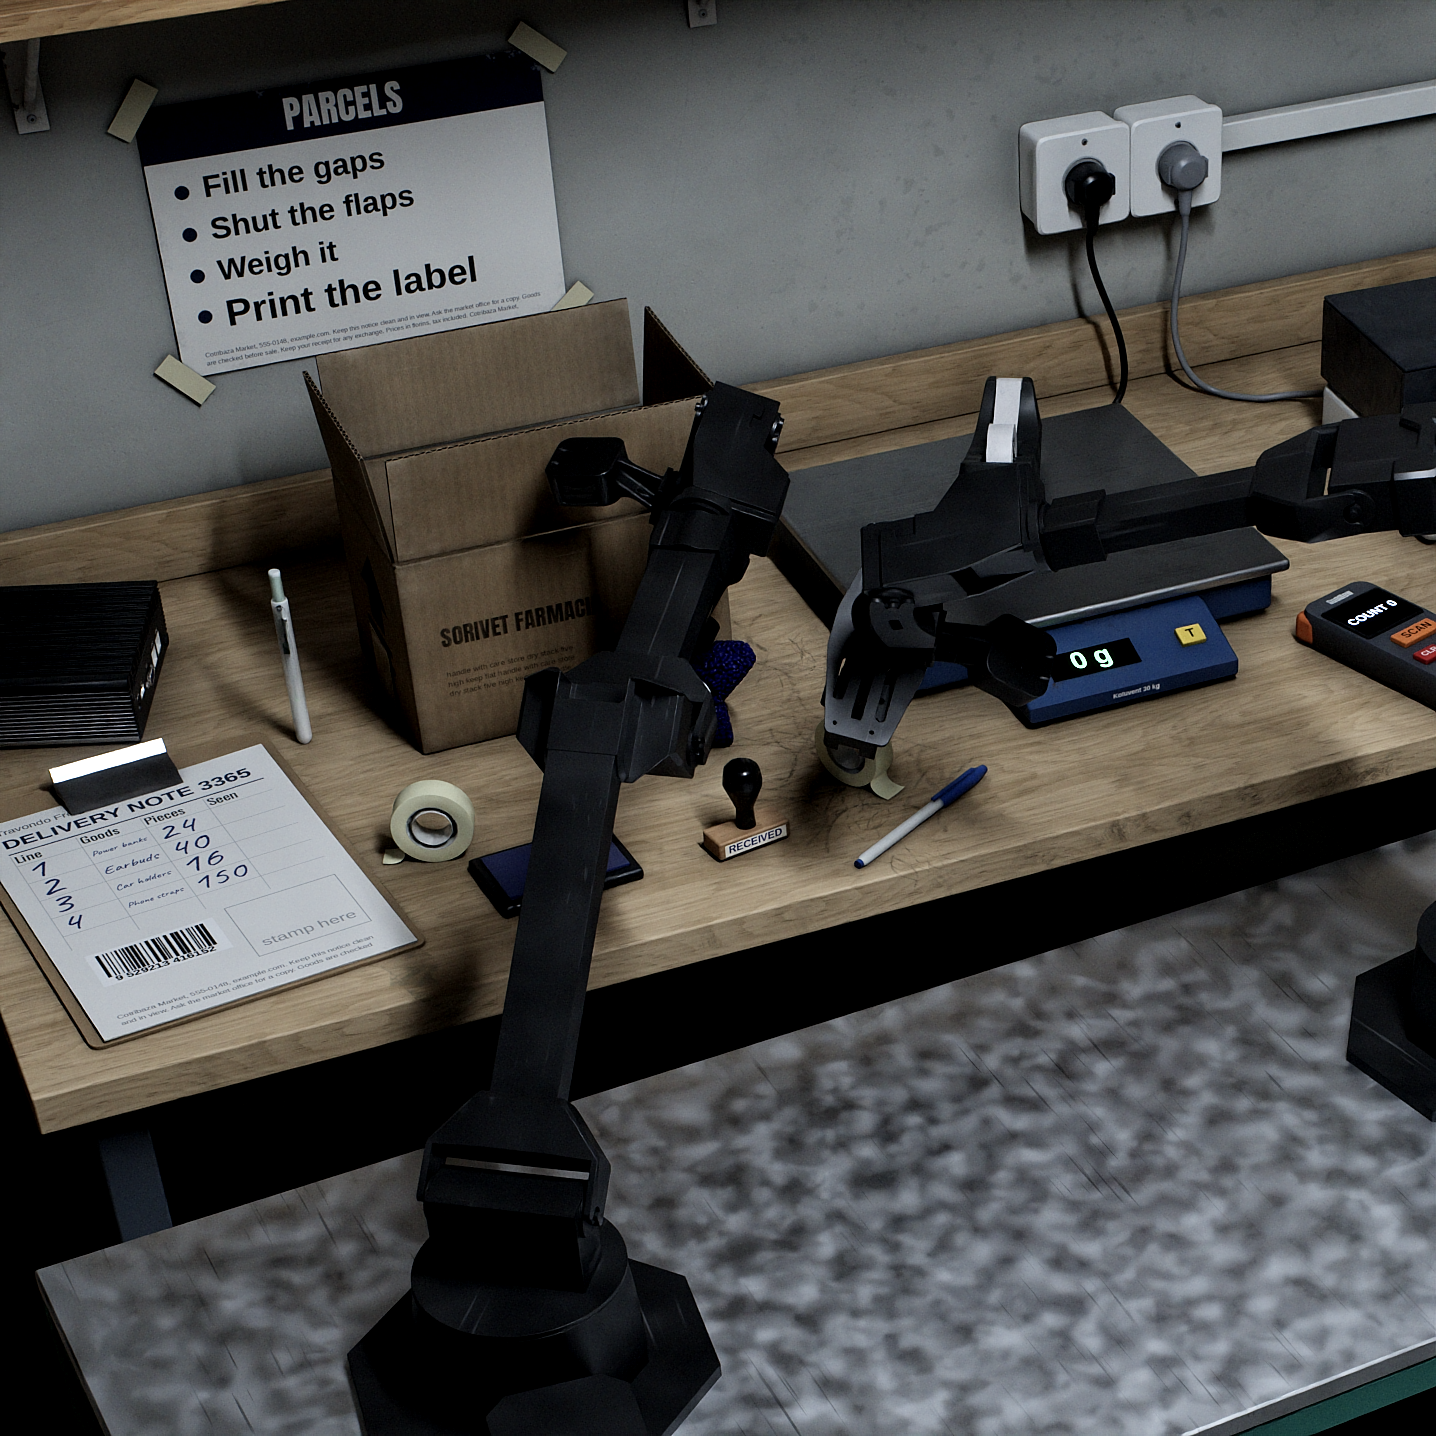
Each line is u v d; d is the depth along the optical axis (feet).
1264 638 8.118
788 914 7.211
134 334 7.983
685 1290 6.468
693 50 8.201
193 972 6.950
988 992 7.313
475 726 7.677
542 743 6.281
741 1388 6.288
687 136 8.324
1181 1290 6.520
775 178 8.498
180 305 7.980
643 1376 6.270
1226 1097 7.016
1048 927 10.384
